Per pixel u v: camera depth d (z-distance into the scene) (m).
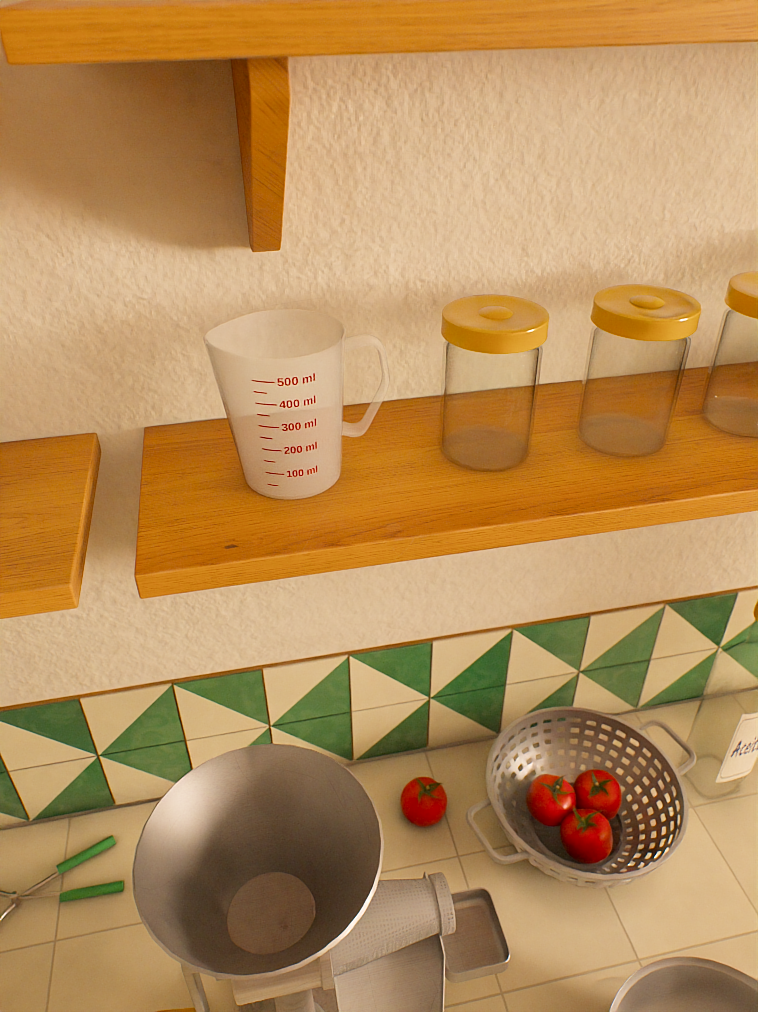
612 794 0.884
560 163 0.633
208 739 0.927
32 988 0.790
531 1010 0.769
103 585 0.777
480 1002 0.775
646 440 0.656
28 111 0.536
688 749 0.897
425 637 0.916
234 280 0.632
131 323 0.634
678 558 0.931
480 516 0.569
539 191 0.643
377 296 0.665
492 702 1.000
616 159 0.641
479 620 0.919
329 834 0.615
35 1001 0.780
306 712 0.936
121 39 0.348
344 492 0.596
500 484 0.603
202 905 0.586
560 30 0.384
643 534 0.895
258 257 0.625
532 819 0.916
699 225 0.690
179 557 0.533
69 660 0.822
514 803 0.957
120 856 0.906
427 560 0.848
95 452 0.659
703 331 0.754
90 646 0.818
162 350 0.652
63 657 0.818
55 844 0.919
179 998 0.781
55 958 0.813
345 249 0.636
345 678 0.916
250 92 0.405
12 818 0.934
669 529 0.899
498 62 0.581
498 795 0.903
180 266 0.616
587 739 0.958
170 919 0.542
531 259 0.675
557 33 0.384
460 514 0.571
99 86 0.536
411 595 0.873
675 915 0.844
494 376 0.734
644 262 0.699
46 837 0.926
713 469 0.618
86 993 0.785
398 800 0.962
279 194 0.507
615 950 0.814
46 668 0.822
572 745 0.962
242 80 0.445
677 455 0.635
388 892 0.652
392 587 0.860
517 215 0.650
